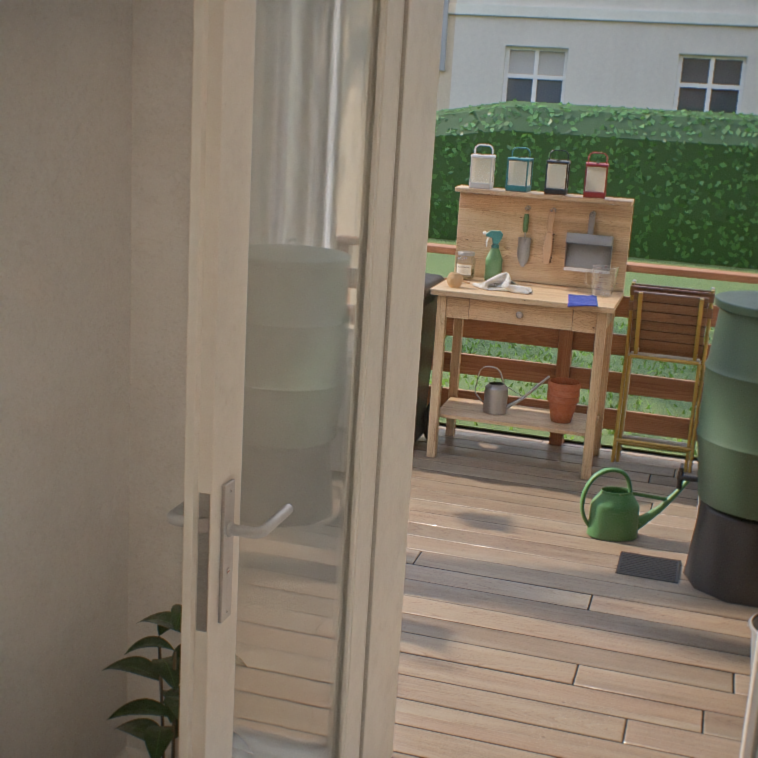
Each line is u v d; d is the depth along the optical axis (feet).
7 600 8.203
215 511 6.009
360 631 9.116
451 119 46.975
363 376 8.371
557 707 11.816
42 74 7.826
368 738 9.803
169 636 9.965
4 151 7.523
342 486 9.213
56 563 8.783
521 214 19.824
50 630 8.821
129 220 9.211
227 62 5.483
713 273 19.236
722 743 11.339
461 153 46.825
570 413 19.306
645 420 20.178
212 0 5.389
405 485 9.967
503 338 20.577
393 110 8.226
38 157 7.899
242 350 6.092
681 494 18.476
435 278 19.549
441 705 11.727
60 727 9.154
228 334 5.890
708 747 11.253
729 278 19.182
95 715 9.694
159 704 8.848
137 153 9.103
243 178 5.829
